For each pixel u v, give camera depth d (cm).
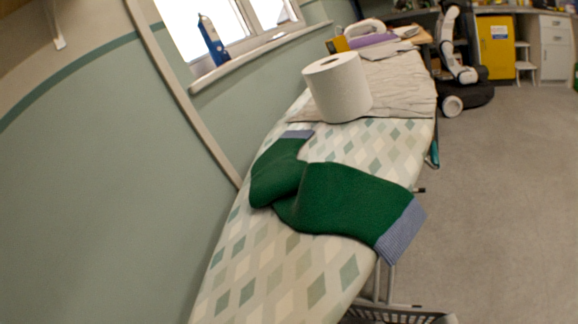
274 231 23.7
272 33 98.4
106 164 27.9
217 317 16.5
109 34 25.7
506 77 150.4
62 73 18.8
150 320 29.1
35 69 13.6
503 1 110.3
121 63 29.3
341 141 33.2
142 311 28.4
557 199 61.5
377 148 28.2
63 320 13.2
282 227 23.7
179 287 37.4
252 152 62.0
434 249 89.3
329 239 20.0
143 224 33.3
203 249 44.8
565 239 45.4
